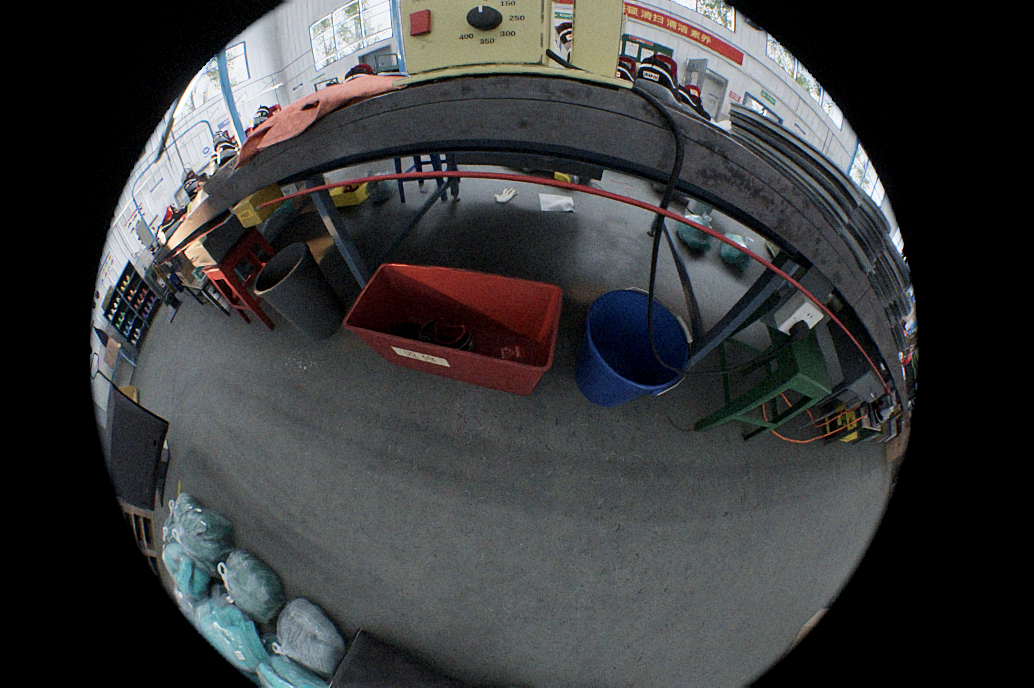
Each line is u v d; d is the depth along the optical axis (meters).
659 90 0.250
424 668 0.258
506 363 0.543
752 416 0.696
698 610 0.354
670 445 0.680
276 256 0.660
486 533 0.580
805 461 0.535
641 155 0.144
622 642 0.352
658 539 0.535
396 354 0.709
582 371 0.695
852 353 0.197
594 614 0.431
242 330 0.933
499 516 0.604
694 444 0.673
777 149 0.097
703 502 0.571
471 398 0.774
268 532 0.487
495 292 0.719
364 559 0.512
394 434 0.714
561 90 0.115
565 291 0.985
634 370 0.799
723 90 1.388
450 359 0.623
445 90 0.127
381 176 0.194
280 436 0.681
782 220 0.116
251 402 0.736
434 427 0.729
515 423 0.736
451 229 1.207
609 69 0.112
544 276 1.026
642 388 0.504
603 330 0.773
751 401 0.467
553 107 0.130
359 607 0.417
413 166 1.366
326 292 0.790
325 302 0.791
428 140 0.172
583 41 0.091
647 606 0.417
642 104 0.105
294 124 0.134
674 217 0.165
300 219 1.488
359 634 0.331
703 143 0.109
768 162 0.126
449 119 0.152
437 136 0.168
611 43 0.084
